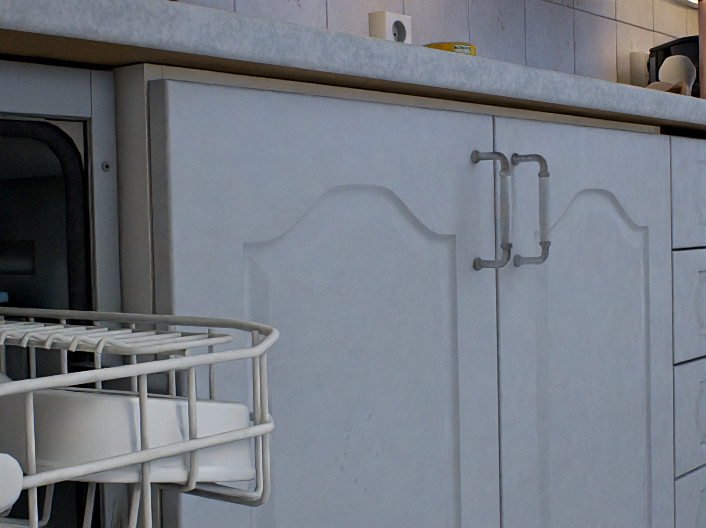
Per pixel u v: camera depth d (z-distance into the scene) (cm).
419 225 94.7
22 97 69.6
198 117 74.7
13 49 67.3
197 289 74.7
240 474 57.0
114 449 51.3
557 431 113.0
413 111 93.6
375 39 85.3
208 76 78.2
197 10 70.8
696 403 141.6
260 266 79.7
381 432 90.4
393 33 187.8
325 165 84.9
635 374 127.1
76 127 73.4
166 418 53.7
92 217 74.2
